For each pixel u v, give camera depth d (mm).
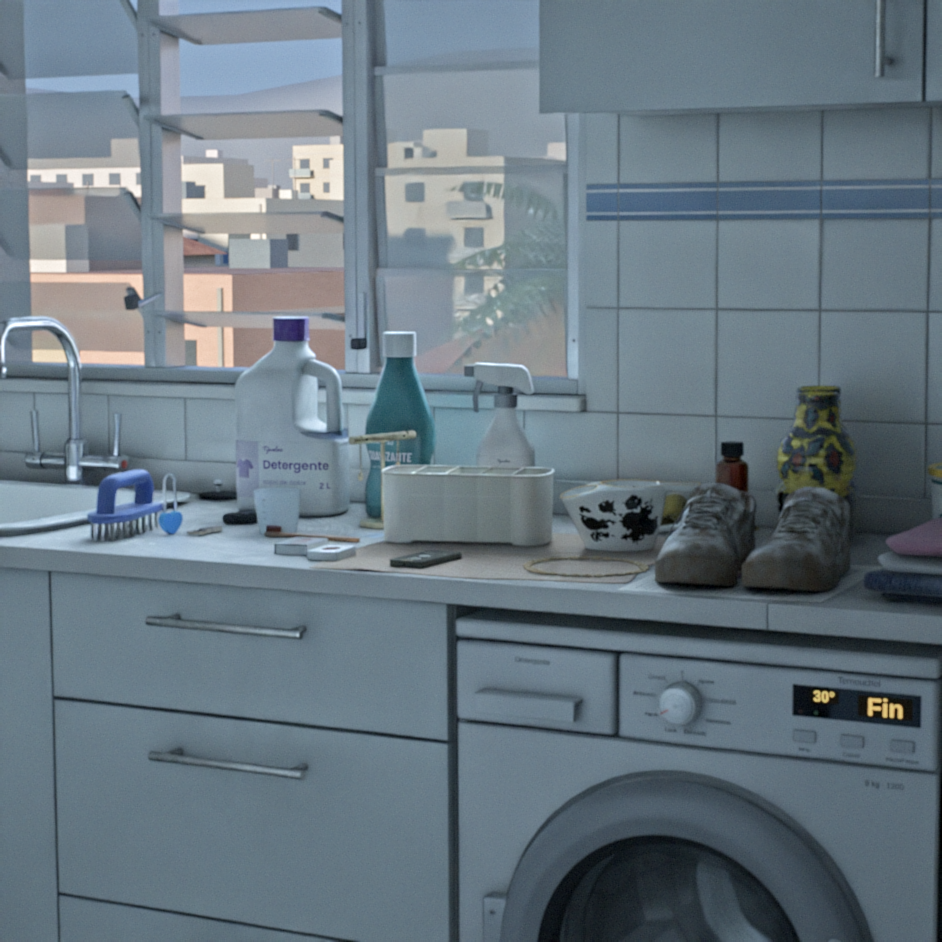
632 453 3168
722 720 2519
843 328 3006
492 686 2651
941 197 2926
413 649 2694
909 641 2366
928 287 2947
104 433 3593
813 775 2483
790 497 2630
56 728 2960
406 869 2730
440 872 2708
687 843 2530
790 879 2461
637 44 2751
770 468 3074
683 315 3111
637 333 3146
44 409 3645
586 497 2815
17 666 2981
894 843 2447
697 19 2711
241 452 3226
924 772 2425
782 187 3025
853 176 2979
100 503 2956
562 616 2677
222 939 2869
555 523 3113
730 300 3077
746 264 3061
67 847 2972
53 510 3472
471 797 2689
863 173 2972
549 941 2627
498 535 2877
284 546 2822
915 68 2594
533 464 3117
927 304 2950
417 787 2711
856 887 2473
